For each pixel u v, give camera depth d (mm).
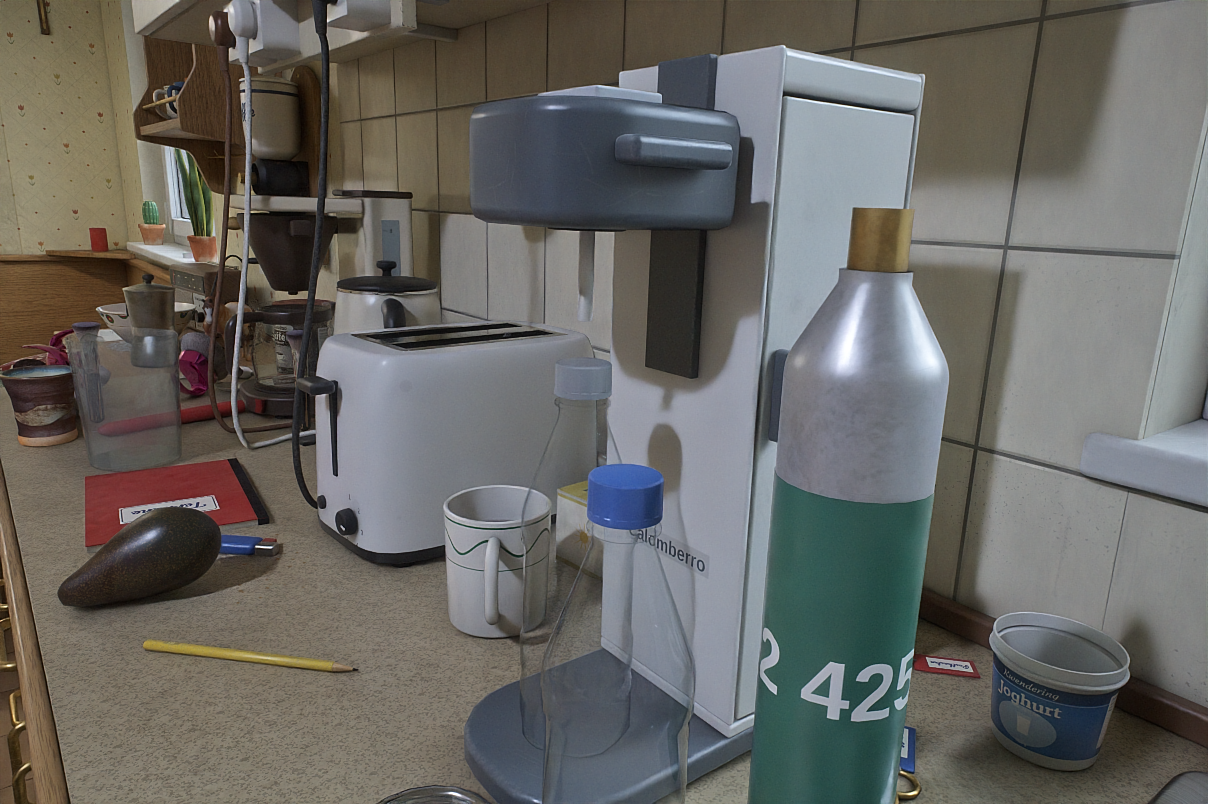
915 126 461
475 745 463
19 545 752
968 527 641
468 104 1165
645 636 525
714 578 466
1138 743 523
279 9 932
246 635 611
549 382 784
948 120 614
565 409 804
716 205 396
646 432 499
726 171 396
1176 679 541
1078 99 544
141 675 558
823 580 304
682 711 499
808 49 704
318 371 758
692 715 496
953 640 638
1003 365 604
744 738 483
